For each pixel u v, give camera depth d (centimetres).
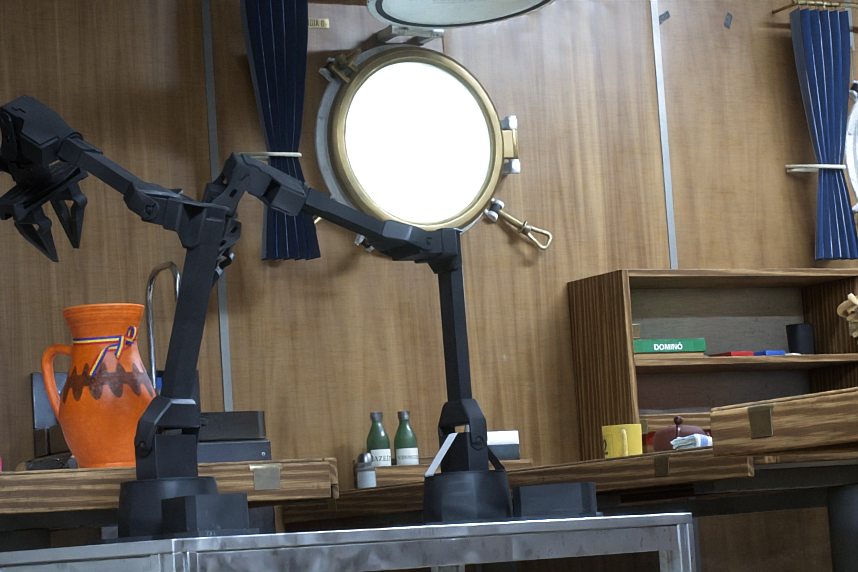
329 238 563.6
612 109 605.1
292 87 550.3
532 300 587.3
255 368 550.7
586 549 354.2
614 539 359.9
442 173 574.1
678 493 548.0
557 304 590.5
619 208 602.4
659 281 587.4
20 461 522.0
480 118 580.9
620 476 427.8
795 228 627.2
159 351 540.2
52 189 345.0
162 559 291.5
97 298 534.9
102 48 542.7
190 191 548.5
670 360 575.0
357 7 574.5
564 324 590.7
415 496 492.5
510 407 580.8
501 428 578.9
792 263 625.3
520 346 584.1
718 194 617.1
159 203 322.0
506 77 591.6
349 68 565.6
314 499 364.8
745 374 613.2
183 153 548.9
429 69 575.9
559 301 590.9
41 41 536.1
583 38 603.6
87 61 540.6
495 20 570.3
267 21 549.2
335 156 560.6
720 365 586.0
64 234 533.1
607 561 588.2
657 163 609.4
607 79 605.5
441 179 573.8
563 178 595.8
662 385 601.0
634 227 603.8
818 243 615.4
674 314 605.3
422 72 574.9
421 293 573.2
